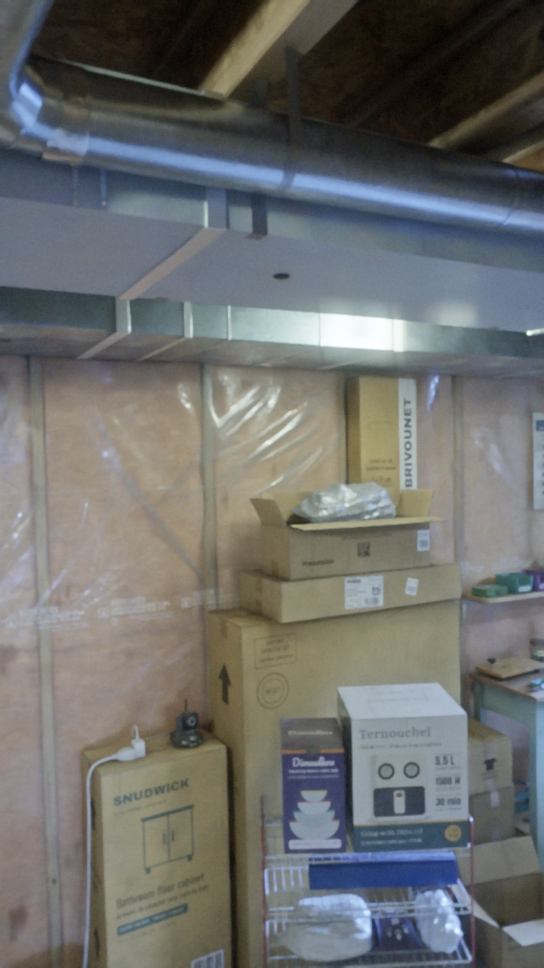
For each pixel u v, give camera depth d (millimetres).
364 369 2874
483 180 1188
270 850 2463
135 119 920
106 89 902
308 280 1434
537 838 2946
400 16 1341
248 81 1116
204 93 1084
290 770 2171
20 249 1189
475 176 1181
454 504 3248
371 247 1237
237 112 989
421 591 2691
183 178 1008
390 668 2679
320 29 985
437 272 1397
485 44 1342
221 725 2571
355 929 2240
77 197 1003
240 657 2400
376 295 1572
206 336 2062
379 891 2683
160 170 982
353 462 2875
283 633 2464
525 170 1249
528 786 3241
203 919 2391
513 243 1387
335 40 1413
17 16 655
